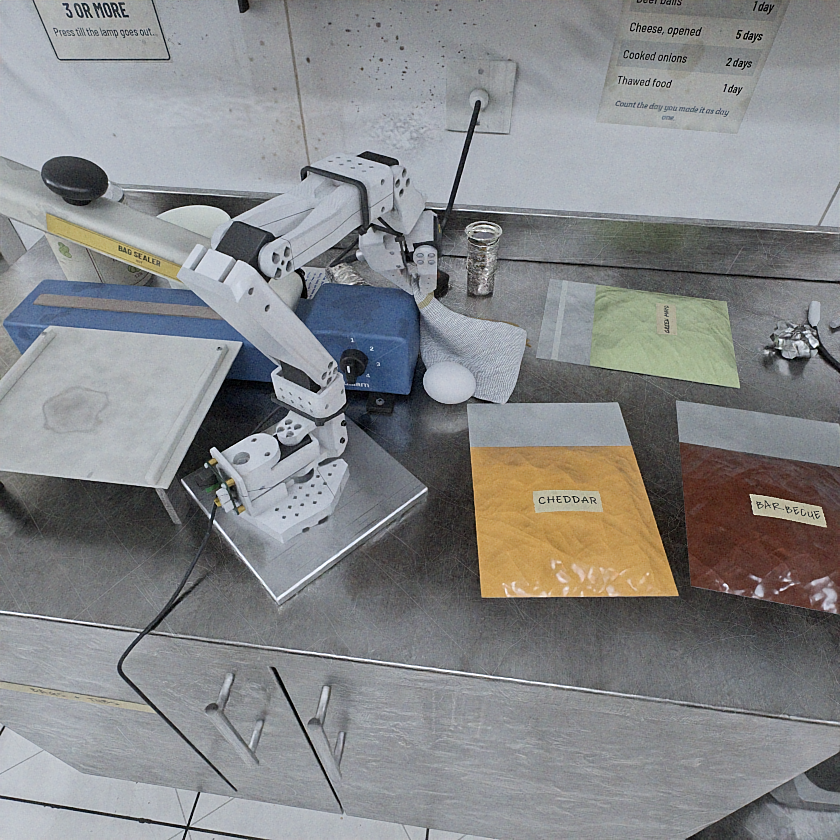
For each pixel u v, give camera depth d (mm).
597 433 615
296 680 569
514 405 643
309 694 594
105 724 793
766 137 694
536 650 465
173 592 500
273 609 489
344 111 736
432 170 775
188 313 649
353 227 433
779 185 731
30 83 762
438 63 683
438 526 541
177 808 1169
